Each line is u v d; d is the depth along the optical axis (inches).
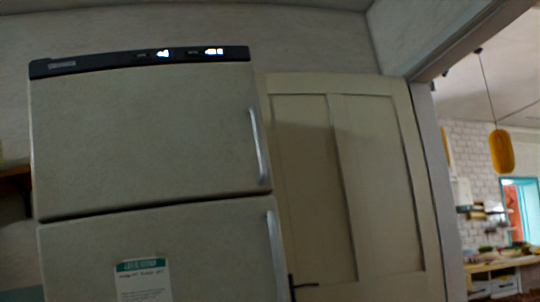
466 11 49.18
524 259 94.50
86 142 38.58
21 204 61.02
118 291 39.86
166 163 40.56
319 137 66.19
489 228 183.97
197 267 41.62
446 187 72.74
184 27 66.03
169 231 40.87
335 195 67.00
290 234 65.30
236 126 42.10
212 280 42.01
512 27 98.29
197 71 40.91
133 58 39.23
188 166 41.09
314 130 66.00
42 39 60.22
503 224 181.95
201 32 66.79
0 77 58.90
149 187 40.26
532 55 116.46
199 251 41.62
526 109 167.33
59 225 38.34
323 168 66.48
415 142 68.95
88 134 38.59
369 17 73.46
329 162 66.64
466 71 129.01
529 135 196.12
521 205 212.51
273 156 64.37
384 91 67.59
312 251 66.61
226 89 41.72
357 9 72.84
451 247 73.20
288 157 65.37
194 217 41.40
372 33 74.20
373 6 71.00
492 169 188.52
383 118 68.24
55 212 38.16
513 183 202.94
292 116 65.25
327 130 66.40
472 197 184.93
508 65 123.70
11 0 55.29
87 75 38.21
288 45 70.72
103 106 38.80
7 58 58.97
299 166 65.74
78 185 38.60
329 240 67.07
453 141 181.80
